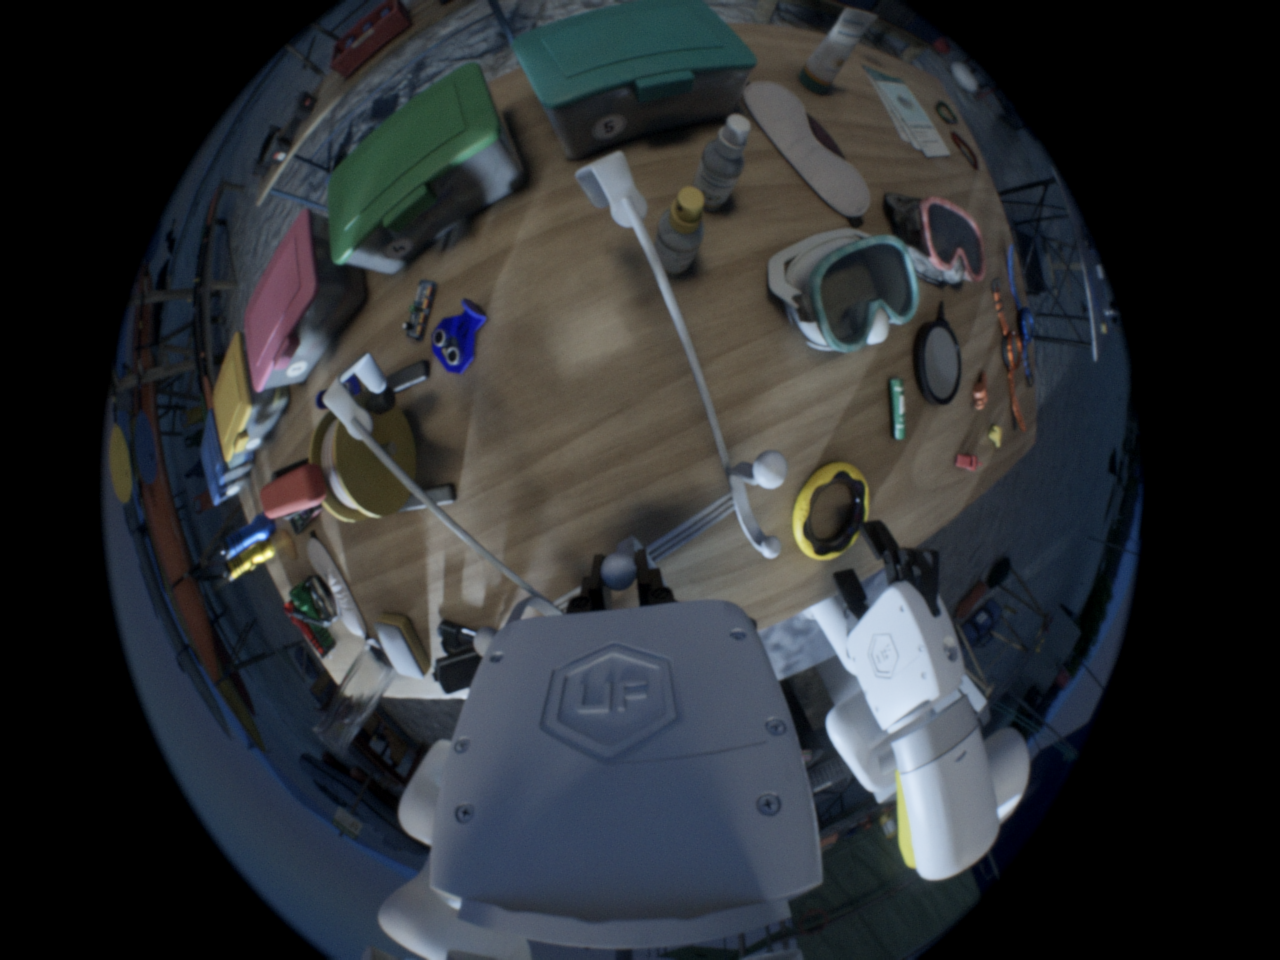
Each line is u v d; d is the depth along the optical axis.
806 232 0.234
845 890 0.610
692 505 0.323
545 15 0.460
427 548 0.355
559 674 0.085
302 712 2.390
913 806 0.086
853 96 0.150
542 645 0.099
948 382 0.245
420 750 1.756
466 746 0.062
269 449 0.330
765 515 0.323
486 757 0.058
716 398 0.291
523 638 0.103
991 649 1.454
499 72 0.601
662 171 0.226
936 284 0.223
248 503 0.372
